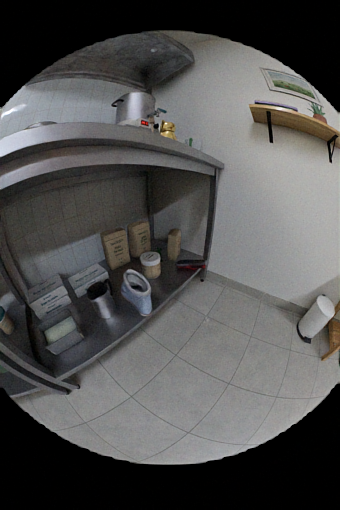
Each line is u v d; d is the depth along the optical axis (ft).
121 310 1.902
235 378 1.268
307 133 0.775
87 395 0.897
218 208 2.816
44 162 0.464
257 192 2.118
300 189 1.475
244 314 2.464
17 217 1.342
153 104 1.623
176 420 0.721
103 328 1.569
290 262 2.058
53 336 1.111
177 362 1.696
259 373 1.203
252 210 2.329
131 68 1.114
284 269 2.193
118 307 1.950
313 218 1.454
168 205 3.699
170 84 1.787
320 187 1.123
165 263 3.097
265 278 2.575
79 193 2.313
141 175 3.201
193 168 1.699
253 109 1.021
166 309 2.763
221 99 1.501
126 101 1.375
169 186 3.426
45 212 1.838
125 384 1.271
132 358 1.731
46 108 0.714
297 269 1.963
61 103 0.897
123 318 1.771
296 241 1.859
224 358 1.663
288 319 2.015
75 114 1.340
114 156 0.841
